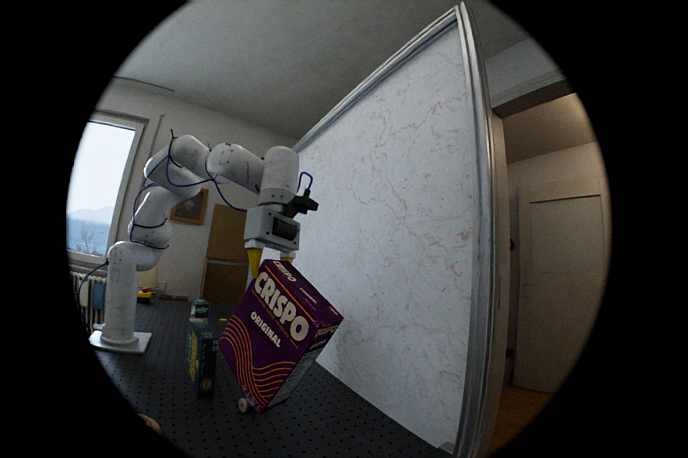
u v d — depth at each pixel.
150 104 1.901
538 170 2.353
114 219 1.751
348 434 0.415
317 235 0.920
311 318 0.334
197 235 2.059
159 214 0.694
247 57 1.554
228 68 1.661
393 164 0.619
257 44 1.441
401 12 1.150
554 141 2.050
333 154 0.920
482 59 0.430
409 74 0.619
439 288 0.449
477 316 0.356
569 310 1.817
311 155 1.110
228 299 2.116
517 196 2.381
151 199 0.676
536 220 2.195
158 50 1.432
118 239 1.772
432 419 0.401
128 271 0.645
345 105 0.860
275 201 0.442
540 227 2.157
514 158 2.513
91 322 1.468
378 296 0.585
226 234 2.162
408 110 0.602
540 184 2.193
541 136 2.025
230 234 2.181
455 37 0.498
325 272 0.821
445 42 0.522
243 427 0.400
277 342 0.364
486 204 0.370
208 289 2.035
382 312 0.564
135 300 0.673
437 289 0.452
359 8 1.157
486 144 0.384
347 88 1.812
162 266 1.887
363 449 0.374
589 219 1.814
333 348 0.706
